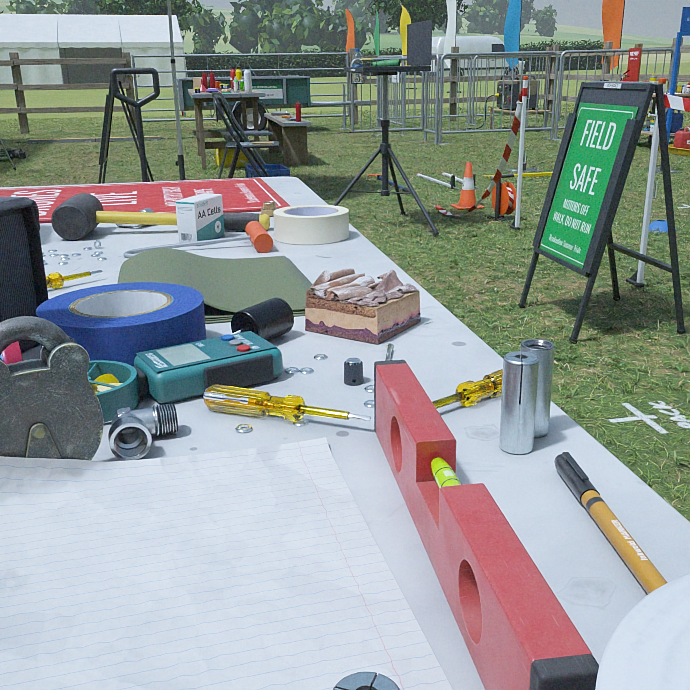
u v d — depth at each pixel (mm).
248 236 1132
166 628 364
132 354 643
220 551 420
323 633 359
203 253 1100
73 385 475
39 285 743
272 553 418
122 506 465
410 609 373
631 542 404
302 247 1126
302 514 453
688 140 8778
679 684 183
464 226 5110
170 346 650
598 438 2207
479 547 330
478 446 531
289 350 718
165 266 907
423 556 414
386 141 4955
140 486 486
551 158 8415
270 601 380
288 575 399
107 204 1478
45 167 8547
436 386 632
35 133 12906
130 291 733
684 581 220
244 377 628
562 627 283
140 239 1196
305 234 1135
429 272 3958
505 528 343
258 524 444
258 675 335
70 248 1143
